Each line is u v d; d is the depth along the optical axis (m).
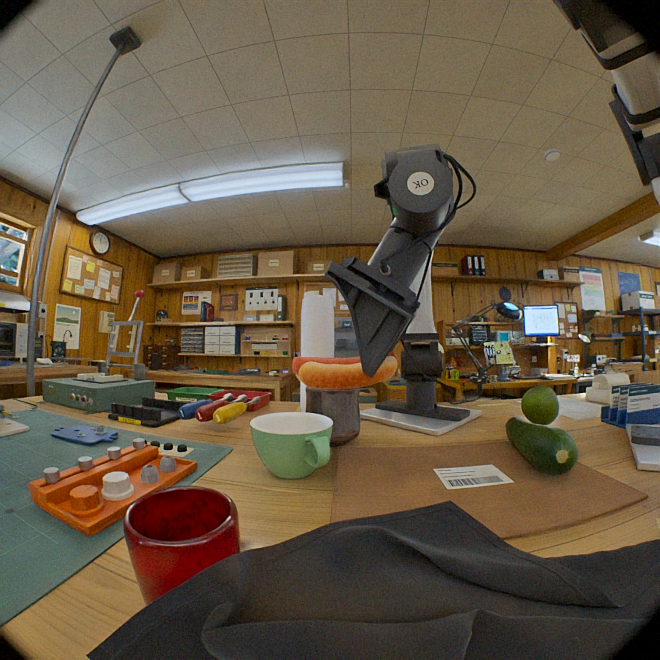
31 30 0.380
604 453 0.236
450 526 0.167
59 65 0.605
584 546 0.111
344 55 0.845
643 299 2.200
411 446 0.368
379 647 0.070
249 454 0.339
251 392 0.697
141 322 0.677
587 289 2.659
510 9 0.492
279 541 0.167
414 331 0.508
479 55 0.741
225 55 0.813
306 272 3.073
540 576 0.090
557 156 1.190
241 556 0.112
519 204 1.881
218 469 0.285
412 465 0.292
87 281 2.146
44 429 0.311
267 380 2.465
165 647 0.067
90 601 0.081
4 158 0.982
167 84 0.909
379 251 0.292
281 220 2.464
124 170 1.489
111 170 1.457
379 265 0.286
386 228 2.605
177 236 2.692
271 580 0.125
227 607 0.082
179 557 0.087
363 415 0.540
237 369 3.031
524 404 0.407
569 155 1.182
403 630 0.077
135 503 0.112
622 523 0.115
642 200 1.283
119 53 0.611
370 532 0.154
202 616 0.084
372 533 0.153
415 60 0.835
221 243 2.970
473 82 0.890
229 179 1.695
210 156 1.498
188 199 1.878
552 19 0.459
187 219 2.332
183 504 0.137
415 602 0.105
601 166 1.166
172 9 0.552
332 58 0.862
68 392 0.472
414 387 0.522
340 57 0.856
